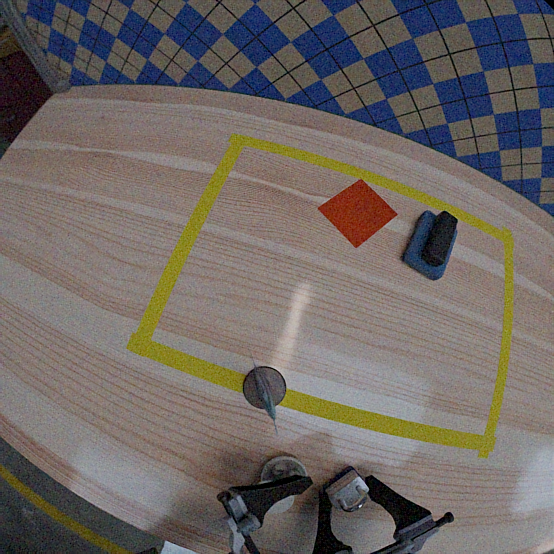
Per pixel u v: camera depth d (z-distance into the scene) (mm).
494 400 289
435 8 180
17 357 321
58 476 276
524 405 283
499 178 380
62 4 256
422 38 231
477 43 193
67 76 457
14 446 284
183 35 337
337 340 322
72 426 296
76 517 839
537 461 252
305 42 306
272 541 255
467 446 275
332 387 307
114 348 324
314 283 342
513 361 302
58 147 429
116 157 410
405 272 343
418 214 367
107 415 301
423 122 362
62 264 358
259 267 349
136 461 286
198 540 256
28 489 861
